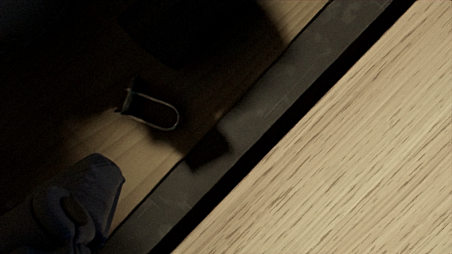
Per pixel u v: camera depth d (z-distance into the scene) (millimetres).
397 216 268
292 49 287
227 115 287
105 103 291
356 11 287
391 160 268
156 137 291
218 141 287
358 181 268
